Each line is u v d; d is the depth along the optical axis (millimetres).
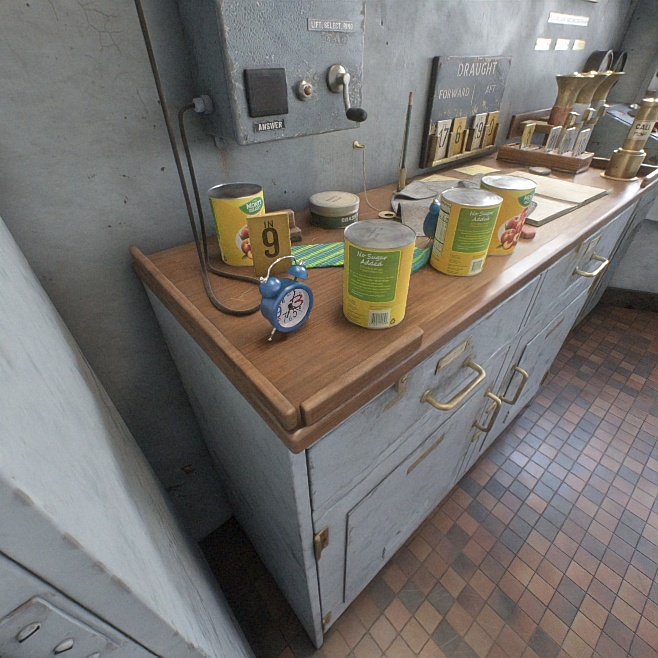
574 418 1380
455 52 811
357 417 388
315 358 362
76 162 452
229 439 553
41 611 112
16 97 392
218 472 910
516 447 1280
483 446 1078
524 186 495
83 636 132
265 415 316
